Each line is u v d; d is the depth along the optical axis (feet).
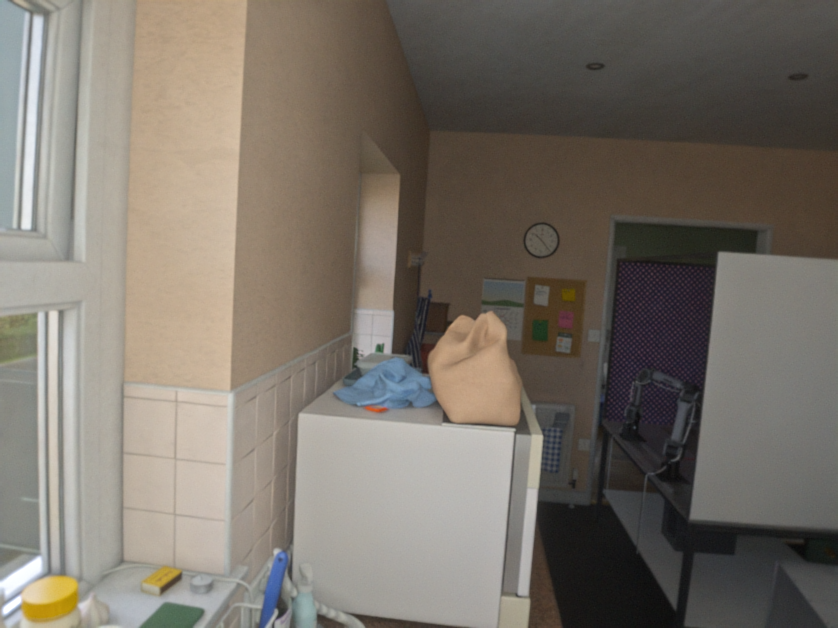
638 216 12.906
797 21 6.460
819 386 7.240
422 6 6.883
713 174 12.717
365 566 3.876
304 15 3.873
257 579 3.570
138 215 3.092
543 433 12.471
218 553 3.159
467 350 3.921
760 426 7.345
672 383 10.264
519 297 13.362
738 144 12.519
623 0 6.359
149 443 3.155
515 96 10.274
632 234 25.912
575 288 13.193
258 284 3.418
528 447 3.710
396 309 9.650
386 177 8.999
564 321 13.265
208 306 3.086
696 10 6.442
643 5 6.438
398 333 10.132
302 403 4.418
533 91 9.914
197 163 3.035
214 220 3.047
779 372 7.273
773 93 9.008
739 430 7.373
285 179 3.756
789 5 6.103
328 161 4.771
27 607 2.261
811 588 6.435
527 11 6.830
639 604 9.406
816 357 7.217
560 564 10.643
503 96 10.323
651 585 10.026
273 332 3.737
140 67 3.031
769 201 12.626
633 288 12.261
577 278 13.210
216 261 3.063
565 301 13.239
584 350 13.312
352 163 5.653
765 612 8.001
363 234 9.104
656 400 12.393
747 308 7.251
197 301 3.091
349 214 5.684
